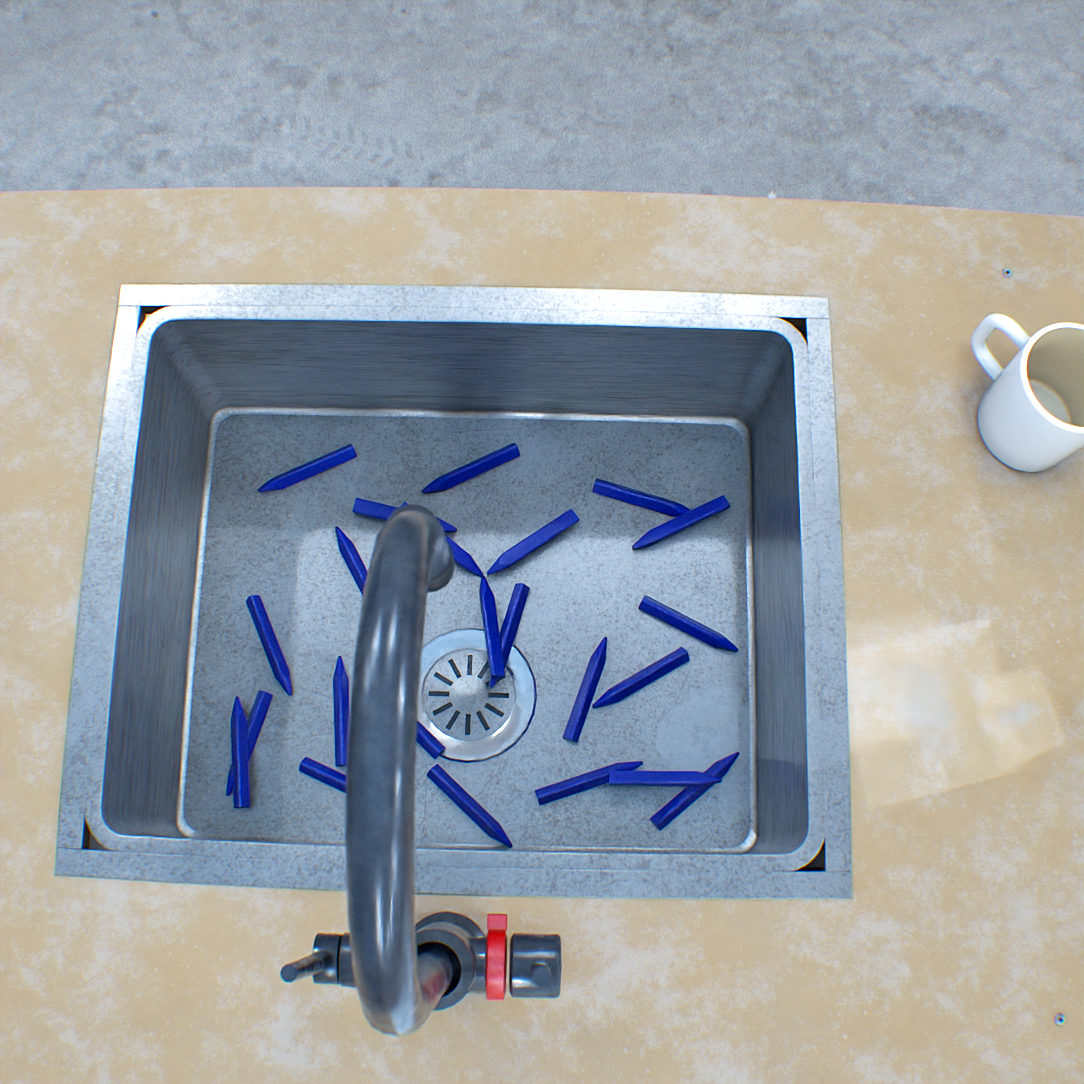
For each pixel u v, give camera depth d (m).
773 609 0.932
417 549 0.457
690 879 0.779
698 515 1.018
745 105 1.954
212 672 0.995
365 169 1.915
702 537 1.029
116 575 0.828
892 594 0.831
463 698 0.988
